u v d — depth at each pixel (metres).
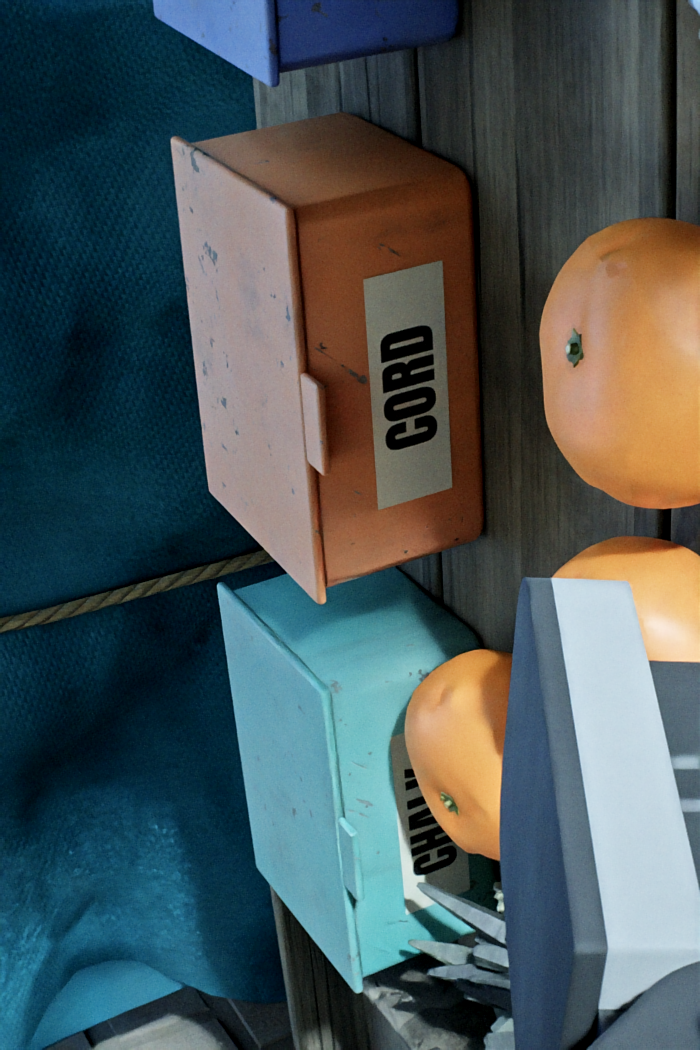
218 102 0.827
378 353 0.542
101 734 0.988
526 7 0.480
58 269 0.839
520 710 0.112
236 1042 1.222
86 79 0.812
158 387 0.880
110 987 1.047
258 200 0.522
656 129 0.440
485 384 0.565
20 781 0.945
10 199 0.838
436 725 0.554
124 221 0.843
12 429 0.852
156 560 0.941
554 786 0.093
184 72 0.818
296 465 0.553
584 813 0.091
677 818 0.090
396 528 0.573
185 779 1.011
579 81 0.466
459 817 0.565
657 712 0.099
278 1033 1.225
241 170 0.546
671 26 0.426
